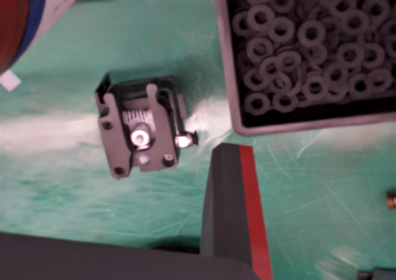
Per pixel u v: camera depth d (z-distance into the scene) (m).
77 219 0.499
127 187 0.484
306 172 0.470
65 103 0.459
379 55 0.377
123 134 0.398
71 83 0.452
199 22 0.428
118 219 0.497
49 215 0.499
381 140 0.456
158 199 0.487
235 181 0.131
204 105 0.453
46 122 0.466
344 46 0.376
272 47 0.382
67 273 0.081
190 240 0.501
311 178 0.472
